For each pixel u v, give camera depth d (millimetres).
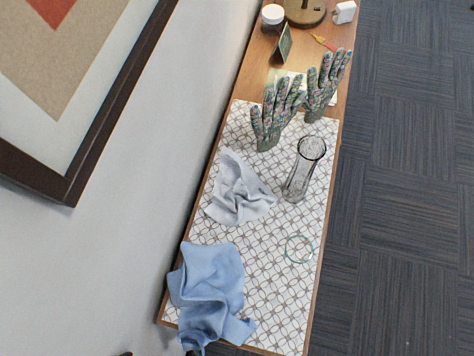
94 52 279
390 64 1937
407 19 2100
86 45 266
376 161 1663
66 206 286
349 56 647
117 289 468
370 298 1386
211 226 719
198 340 608
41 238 281
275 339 623
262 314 642
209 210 725
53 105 245
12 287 259
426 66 1929
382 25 2077
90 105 291
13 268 255
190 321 604
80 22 252
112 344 493
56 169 265
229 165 775
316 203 739
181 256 695
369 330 1333
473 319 1343
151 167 493
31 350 299
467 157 1667
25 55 209
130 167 423
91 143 290
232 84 948
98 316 425
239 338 586
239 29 870
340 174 1634
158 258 628
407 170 1639
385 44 2006
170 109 516
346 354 1297
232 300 638
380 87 1864
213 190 730
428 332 1326
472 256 1454
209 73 686
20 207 249
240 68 1012
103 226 387
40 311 301
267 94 574
